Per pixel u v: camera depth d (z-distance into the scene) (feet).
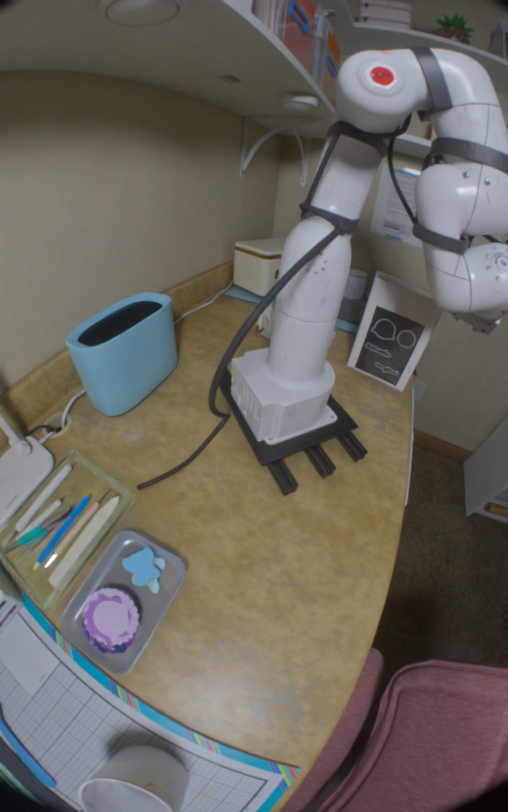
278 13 0.407
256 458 1.269
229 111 1.542
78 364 1.141
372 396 1.666
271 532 1.003
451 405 3.629
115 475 1.120
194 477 1.165
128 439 1.279
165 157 1.358
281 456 1.186
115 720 0.361
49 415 1.326
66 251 1.128
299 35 0.590
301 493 1.144
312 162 2.533
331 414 1.379
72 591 0.705
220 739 0.380
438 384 3.561
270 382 1.179
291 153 2.549
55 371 1.307
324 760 0.571
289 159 2.614
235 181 2.162
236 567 0.886
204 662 0.605
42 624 0.557
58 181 0.864
